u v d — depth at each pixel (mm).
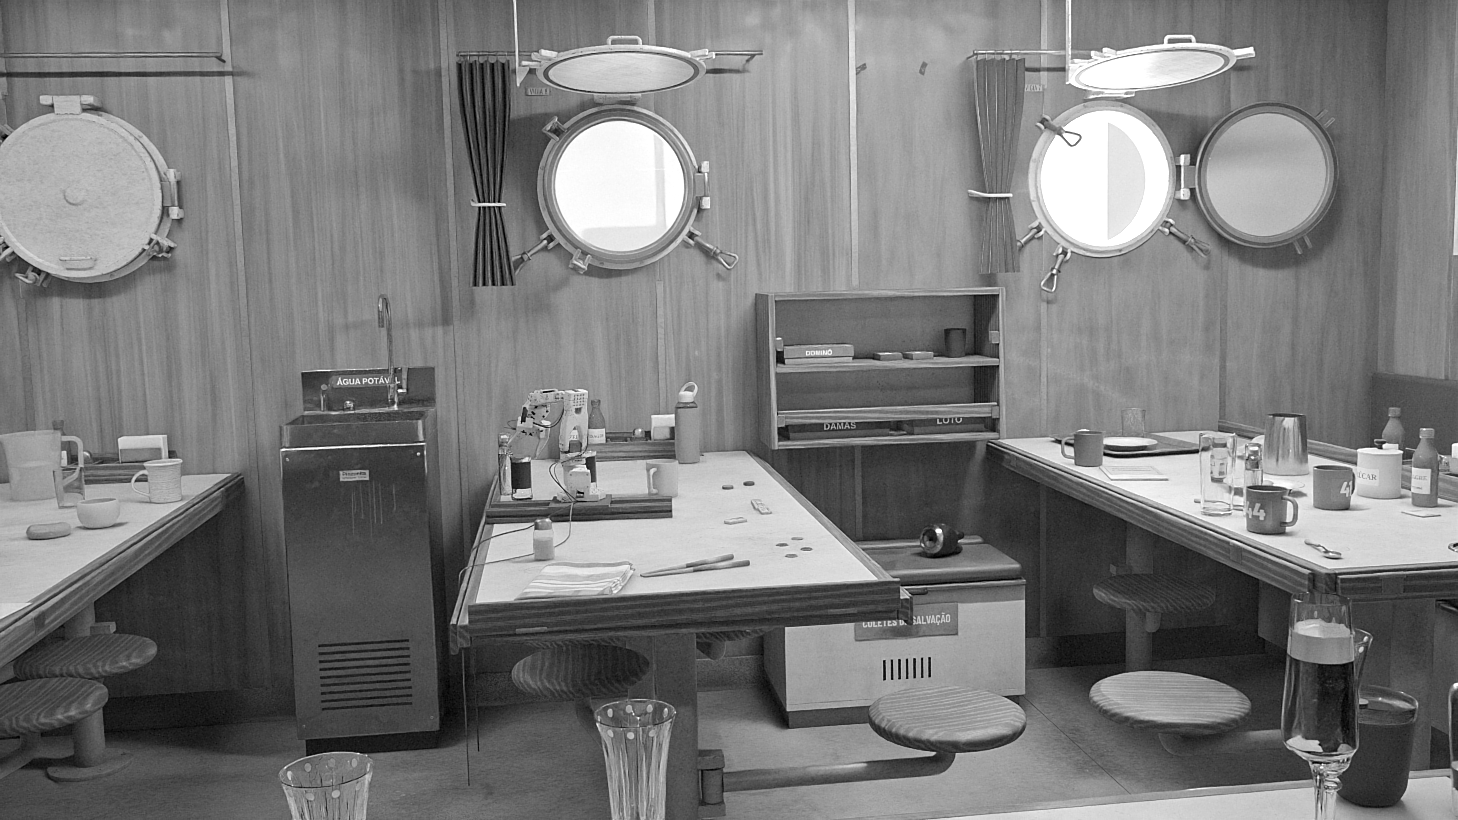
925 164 3907
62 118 3499
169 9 3577
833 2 3820
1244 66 4010
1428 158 3891
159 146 3610
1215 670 4051
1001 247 3850
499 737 3625
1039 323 4006
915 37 3863
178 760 3512
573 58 3274
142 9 3567
